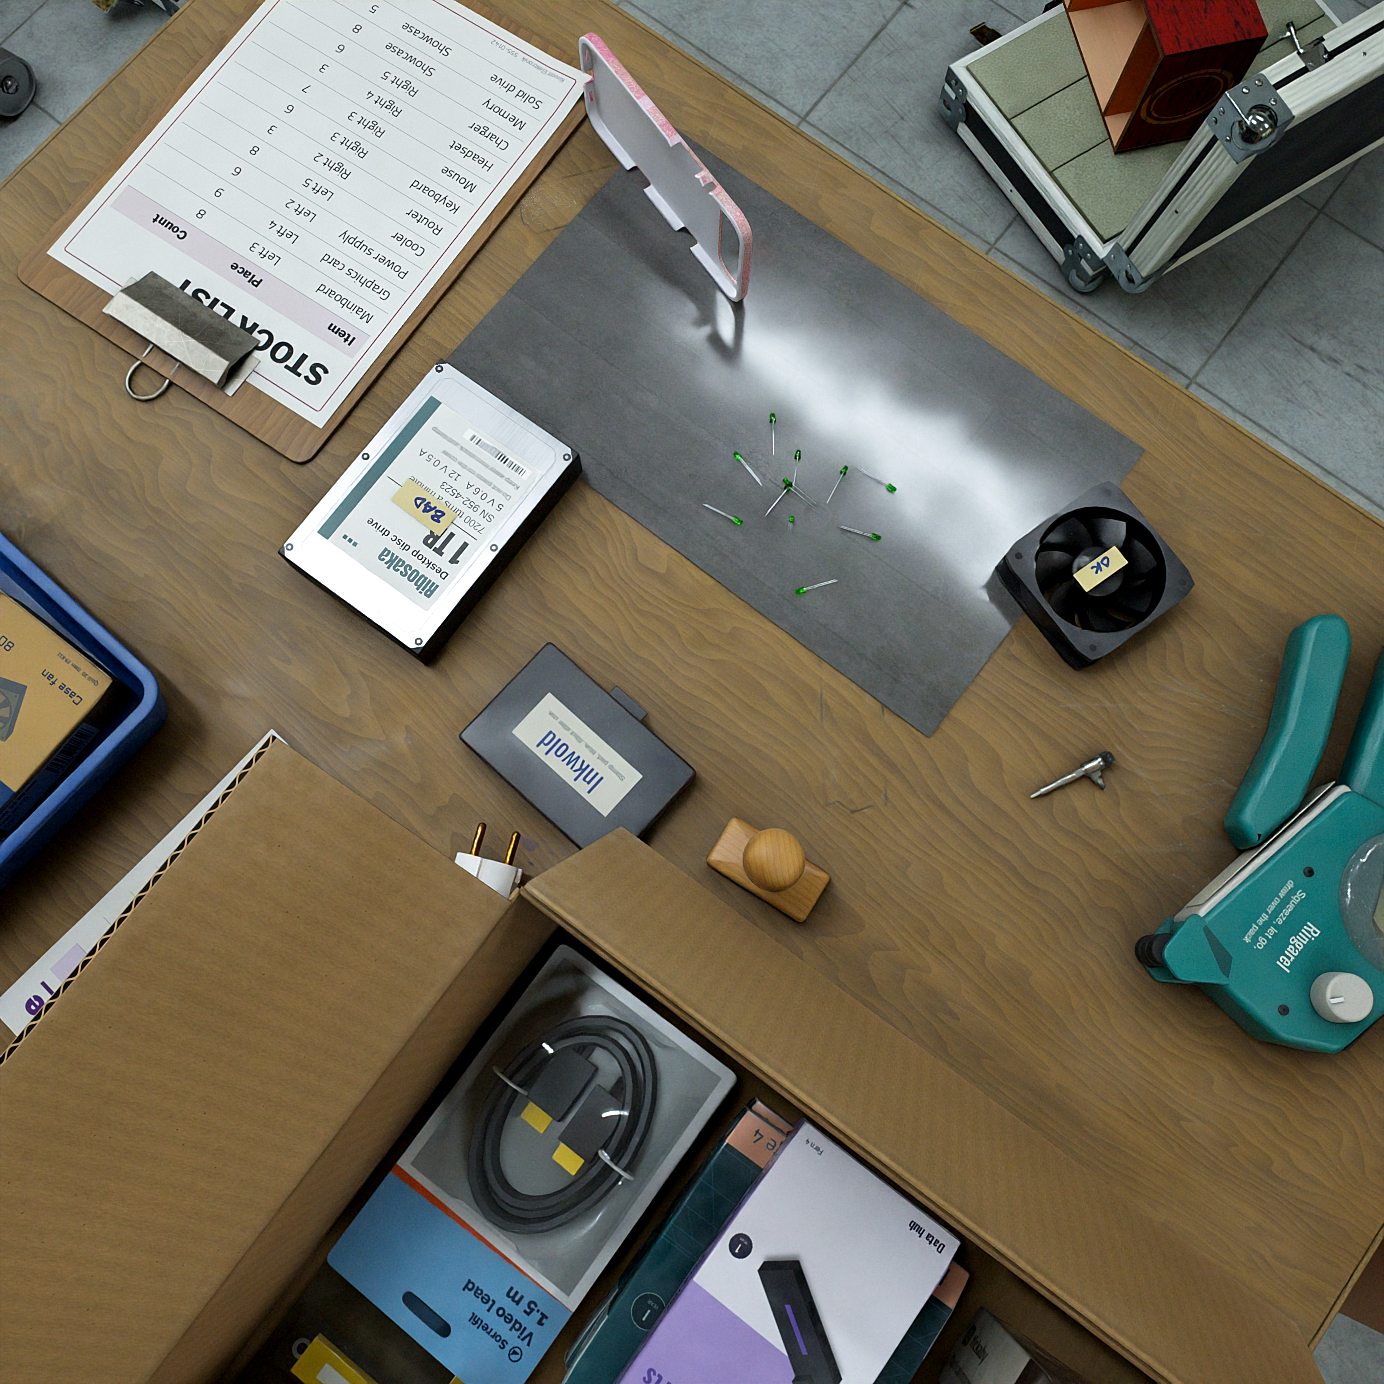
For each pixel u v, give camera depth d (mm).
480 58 810
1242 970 646
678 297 775
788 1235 568
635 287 776
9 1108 371
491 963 551
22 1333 411
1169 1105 670
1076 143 1540
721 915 613
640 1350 560
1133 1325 475
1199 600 733
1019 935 690
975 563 737
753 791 707
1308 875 656
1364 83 1236
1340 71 1208
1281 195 1490
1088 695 720
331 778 406
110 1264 426
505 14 822
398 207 785
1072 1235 518
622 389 761
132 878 695
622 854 603
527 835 701
